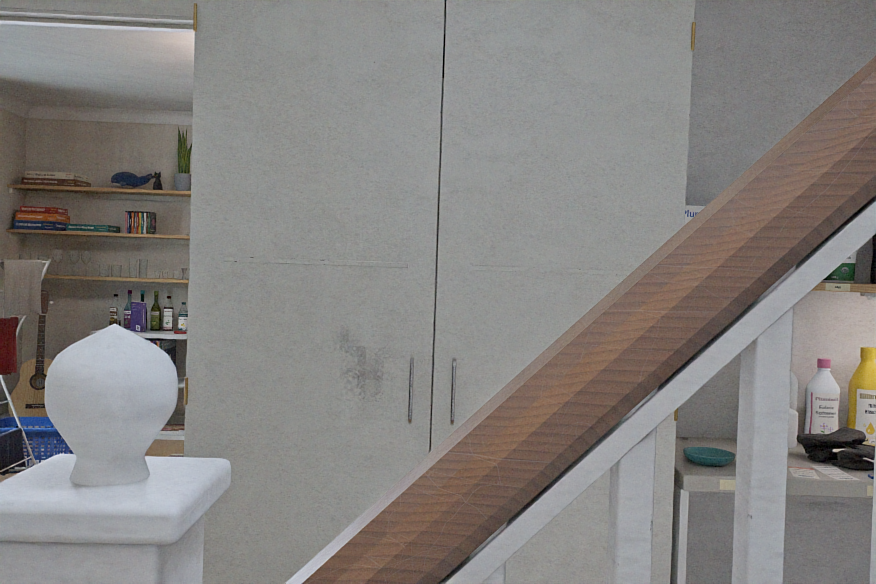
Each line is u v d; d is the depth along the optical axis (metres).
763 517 0.499
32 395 5.995
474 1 1.851
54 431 5.077
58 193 6.509
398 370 1.874
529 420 0.483
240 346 1.869
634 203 1.867
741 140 2.313
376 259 1.866
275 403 1.874
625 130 1.862
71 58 4.863
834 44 2.308
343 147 1.859
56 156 6.520
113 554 0.454
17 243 6.430
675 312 0.477
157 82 5.418
